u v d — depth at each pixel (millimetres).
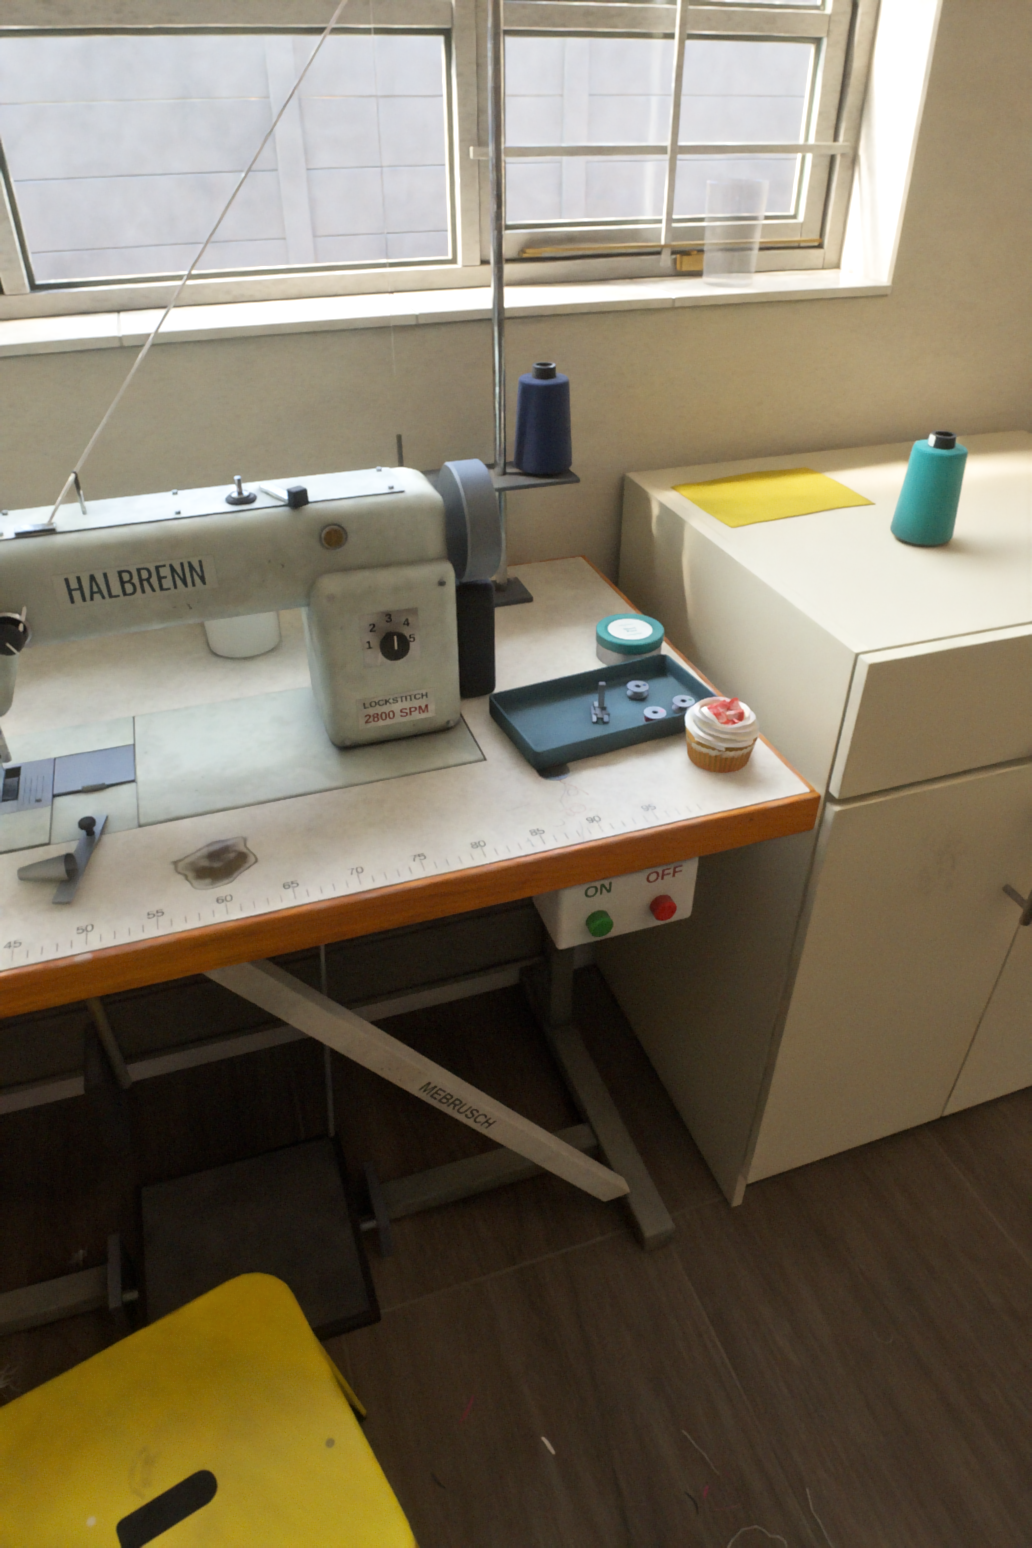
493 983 1670
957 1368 1180
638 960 1522
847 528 1088
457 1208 1354
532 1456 1106
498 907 1409
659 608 1214
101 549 747
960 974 1178
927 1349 1199
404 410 1113
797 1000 1092
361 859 785
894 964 1117
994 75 1117
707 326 1175
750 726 870
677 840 828
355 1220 1195
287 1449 708
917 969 1139
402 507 810
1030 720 958
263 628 1043
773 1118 1220
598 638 1033
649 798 851
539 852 794
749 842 859
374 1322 1101
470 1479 1087
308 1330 779
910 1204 1357
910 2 1091
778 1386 1166
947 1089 1335
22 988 692
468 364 1108
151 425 1035
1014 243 1245
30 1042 1263
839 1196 1368
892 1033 1201
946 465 993
